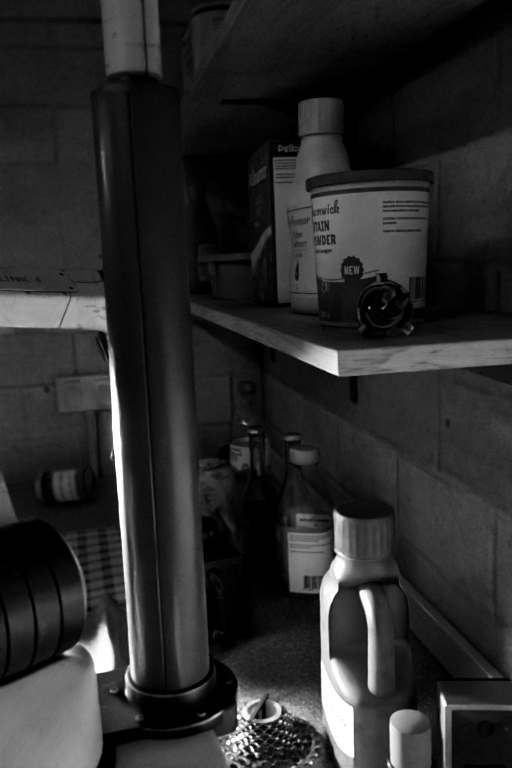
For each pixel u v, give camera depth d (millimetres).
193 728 446
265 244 959
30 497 1589
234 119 1185
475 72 731
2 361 1655
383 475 1052
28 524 412
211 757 425
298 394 1476
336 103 754
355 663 682
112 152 412
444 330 559
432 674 852
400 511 1000
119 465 450
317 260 631
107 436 1726
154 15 416
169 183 420
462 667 817
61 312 659
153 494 439
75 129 1617
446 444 851
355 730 656
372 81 970
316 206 618
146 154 411
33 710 389
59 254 1647
